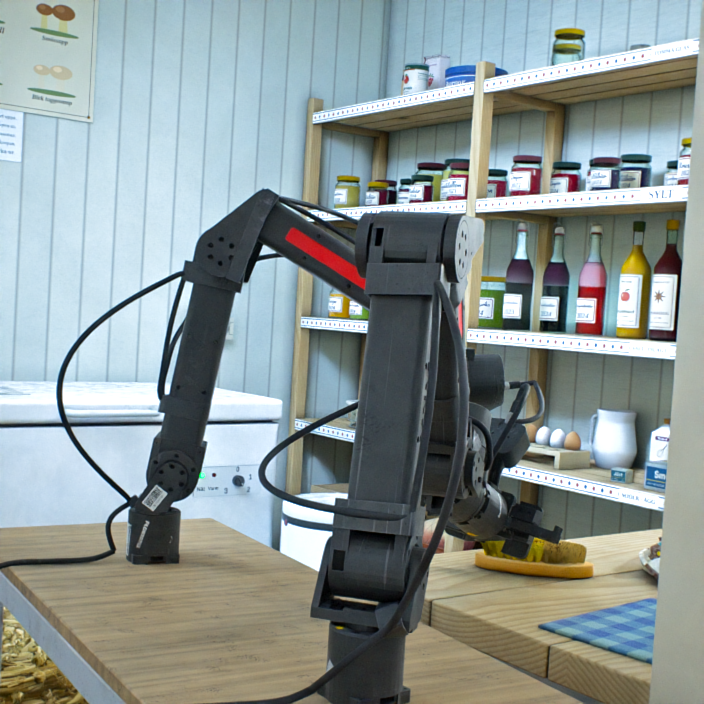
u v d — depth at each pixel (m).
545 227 3.090
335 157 3.663
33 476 2.517
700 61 0.831
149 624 1.019
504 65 3.296
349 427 3.421
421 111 3.319
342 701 0.835
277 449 0.991
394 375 0.871
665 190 2.421
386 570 0.842
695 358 0.829
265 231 1.242
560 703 0.873
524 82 2.779
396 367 0.872
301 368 3.597
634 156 2.714
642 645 1.014
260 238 1.245
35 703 1.780
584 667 0.975
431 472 1.035
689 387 0.833
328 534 2.684
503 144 3.292
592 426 2.908
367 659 0.828
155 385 3.123
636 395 2.873
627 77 2.702
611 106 2.960
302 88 3.566
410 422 0.862
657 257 2.827
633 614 1.122
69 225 3.136
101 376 3.229
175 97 3.302
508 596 1.177
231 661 0.928
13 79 3.007
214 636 0.994
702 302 0.825
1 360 3.050
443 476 1.032
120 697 0.867
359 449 0.870
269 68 3.487
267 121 3.498
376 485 0.861
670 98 2.805
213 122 3.384
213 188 3.401
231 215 1.222
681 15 2.783
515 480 3.223
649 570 1.281
